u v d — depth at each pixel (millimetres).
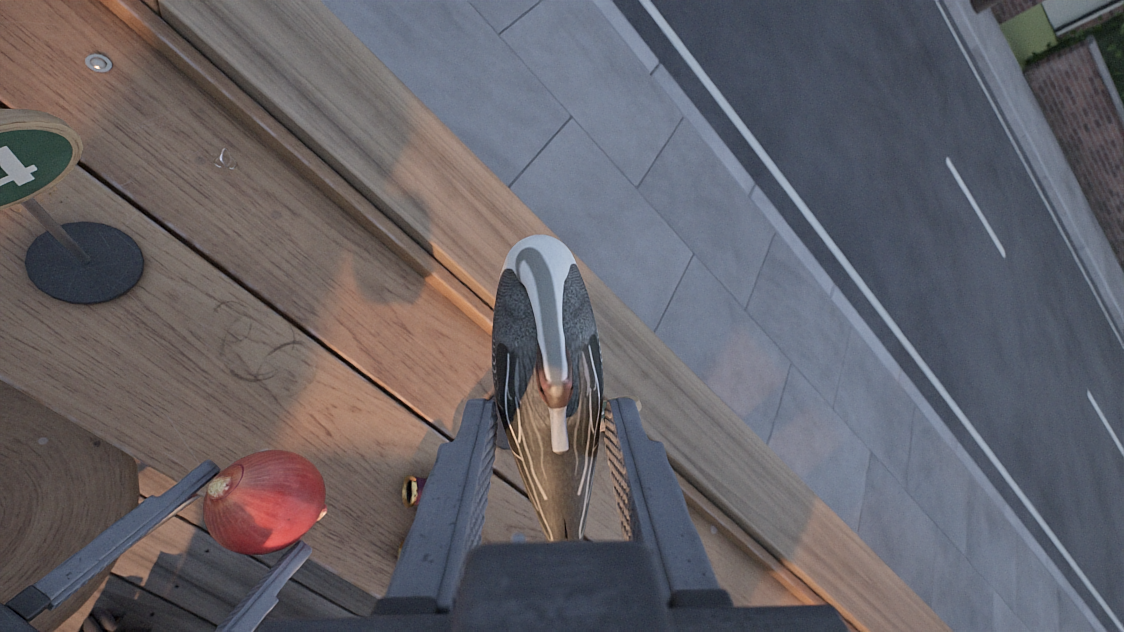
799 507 774
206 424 420
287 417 454
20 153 250
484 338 585
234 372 439
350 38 519
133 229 421
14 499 531
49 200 394
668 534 123
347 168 489
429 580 108
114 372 394
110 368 393
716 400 719
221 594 1142
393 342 524
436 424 531
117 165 424
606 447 194
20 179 264
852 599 800
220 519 303
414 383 527
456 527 125
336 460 469
